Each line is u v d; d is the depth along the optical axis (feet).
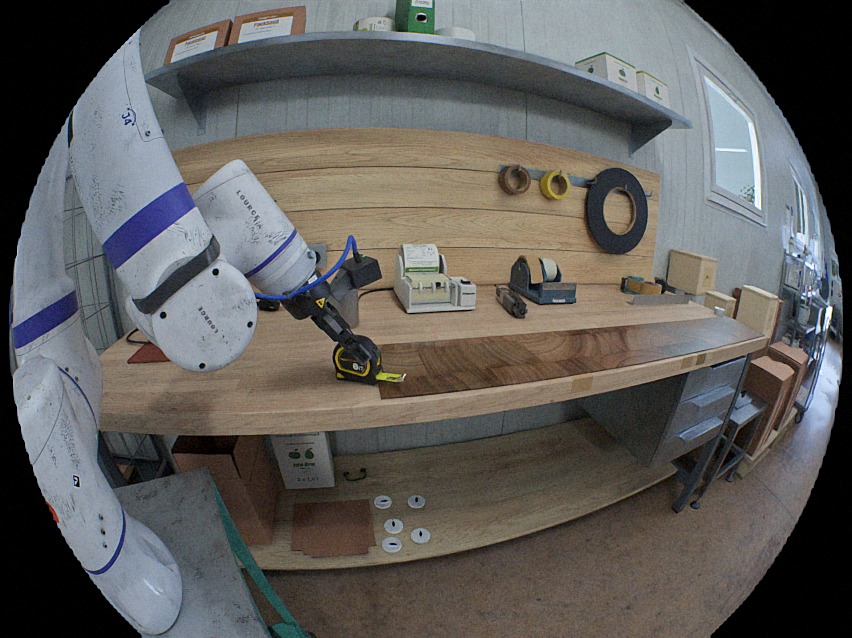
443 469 4.403
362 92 3.221
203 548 1.033
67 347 0.776
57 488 0.378
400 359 2.211
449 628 2.728
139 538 0.754
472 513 3.665
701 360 2.340
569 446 4.762
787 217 5.922
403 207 3.810
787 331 7.700
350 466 4.392
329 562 2.928
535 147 3.760
